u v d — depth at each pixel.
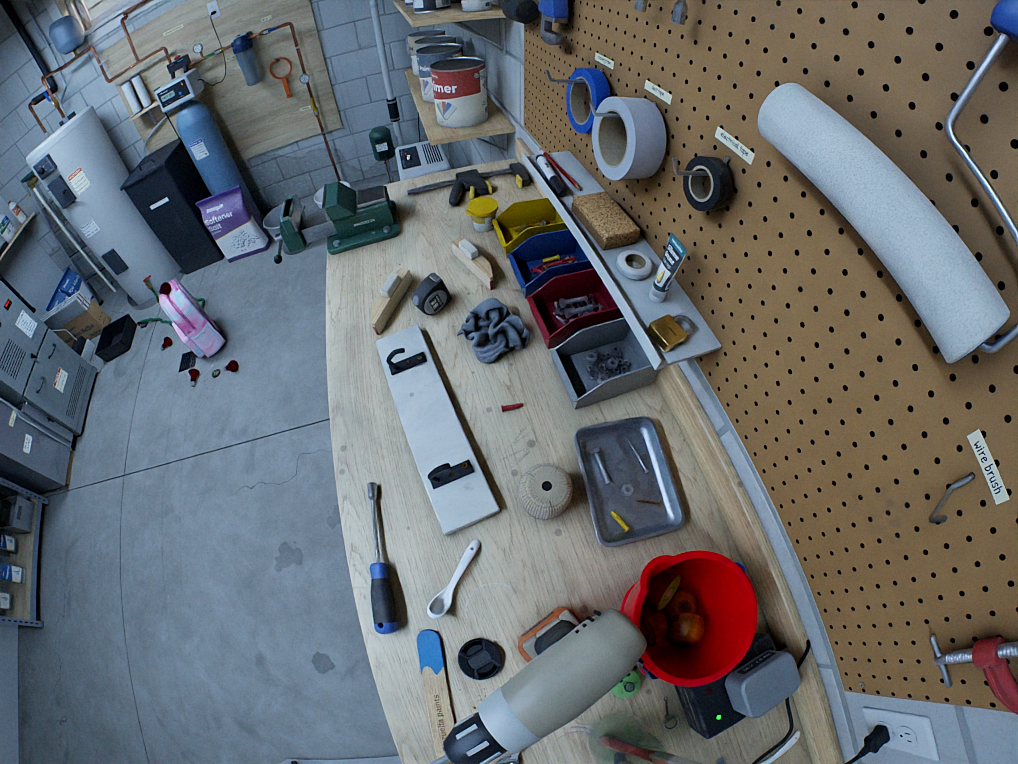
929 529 0.188
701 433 0.550
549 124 0.759
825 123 0.181
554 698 0.225
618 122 0.468
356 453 0.595
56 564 1.020
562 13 0.479
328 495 1.416
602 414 0.631
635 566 0.500
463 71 0.896
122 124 1.402
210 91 1.600
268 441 1.533
